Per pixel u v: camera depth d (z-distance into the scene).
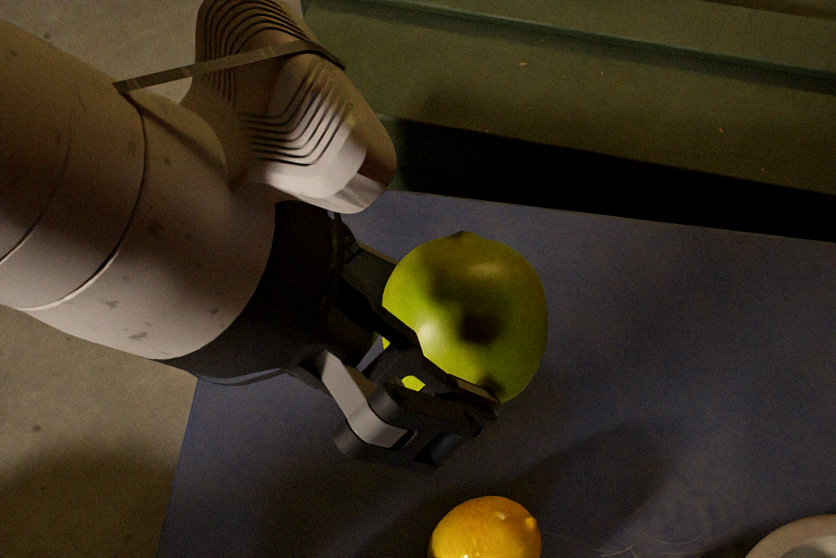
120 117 0.343
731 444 0.823
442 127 1.041
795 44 1.046
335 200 0.359
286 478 0.824
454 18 1.082
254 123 0.375
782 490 0.810
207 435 0.837
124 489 1.463
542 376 0.846
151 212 0.348
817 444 0.821
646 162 1.021
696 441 0.824
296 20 0.391
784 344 0.849
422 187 1.139
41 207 0.322
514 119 1.041
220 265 0.370
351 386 0.416
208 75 0.390
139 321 0.366
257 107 0.374
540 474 0.819
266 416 0.841
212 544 0.808
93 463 1.477
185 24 1.717
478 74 1.059
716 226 1.085
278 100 0.370
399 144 1.079
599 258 0.878
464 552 0.739
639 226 0.887
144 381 1.515
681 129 1.031
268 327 0.396
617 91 1.048
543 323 0.507
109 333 0.369
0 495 1.465
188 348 0.388
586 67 1.058
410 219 0.896
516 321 0.496
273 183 0.366
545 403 0.838
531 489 0.815
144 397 1.507
